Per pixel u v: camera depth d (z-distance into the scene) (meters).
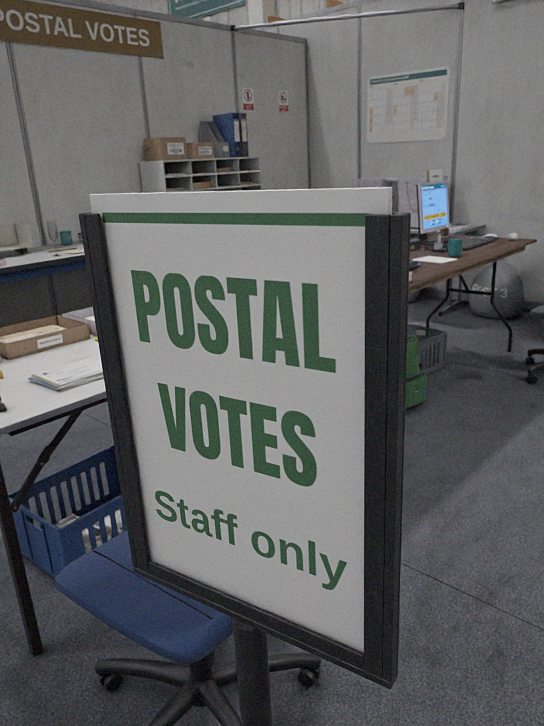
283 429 0.351
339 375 0.318
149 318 0.385
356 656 0.369
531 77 4.568
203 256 0.344
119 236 0.377
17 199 4.044
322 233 0.297
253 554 0.400
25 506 2.145
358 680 1.555
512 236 3.808
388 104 5.436
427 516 2.243
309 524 0.363
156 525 0.451
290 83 5.793
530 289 5.021
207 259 0.343
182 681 1.426
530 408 3.129
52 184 4.206
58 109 4.137
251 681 0.430
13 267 3.331
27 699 1.550
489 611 1.764
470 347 4.155
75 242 4.294
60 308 4.432
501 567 1.948
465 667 1.577
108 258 0.389
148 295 0.379
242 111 5.400
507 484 2.429
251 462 0.374
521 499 2.320
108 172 4.515
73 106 4.213
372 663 0.363
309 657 1.510
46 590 1.952
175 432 0.405
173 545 0.447
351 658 0.372
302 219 0.301
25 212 4.101
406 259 0.280
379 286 0.284
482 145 4.964
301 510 0.363
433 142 5.249
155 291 0.374
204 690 1.388
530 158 4.734
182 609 1.141
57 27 4.016
